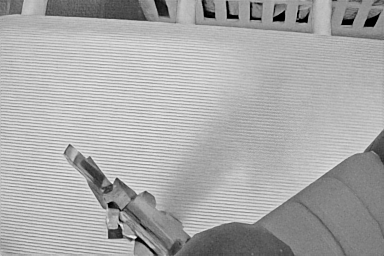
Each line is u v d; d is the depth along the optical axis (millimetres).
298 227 99
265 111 211
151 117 212
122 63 216
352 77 211
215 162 209
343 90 210
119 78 215
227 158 209
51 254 207
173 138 211
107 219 178
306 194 103
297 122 210
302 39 216
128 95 214
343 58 212
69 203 209
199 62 215
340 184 104
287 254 95
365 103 209
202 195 207
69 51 218
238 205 206
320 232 98
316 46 215
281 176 207
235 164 208
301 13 977
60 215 209
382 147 108
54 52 218
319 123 209
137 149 211
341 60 212
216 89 213
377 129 208
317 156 207
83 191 209
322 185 104
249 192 207
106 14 1153
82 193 209
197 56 215
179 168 209
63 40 219
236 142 209
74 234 207
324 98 210
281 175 207
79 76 216
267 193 206
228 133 210
